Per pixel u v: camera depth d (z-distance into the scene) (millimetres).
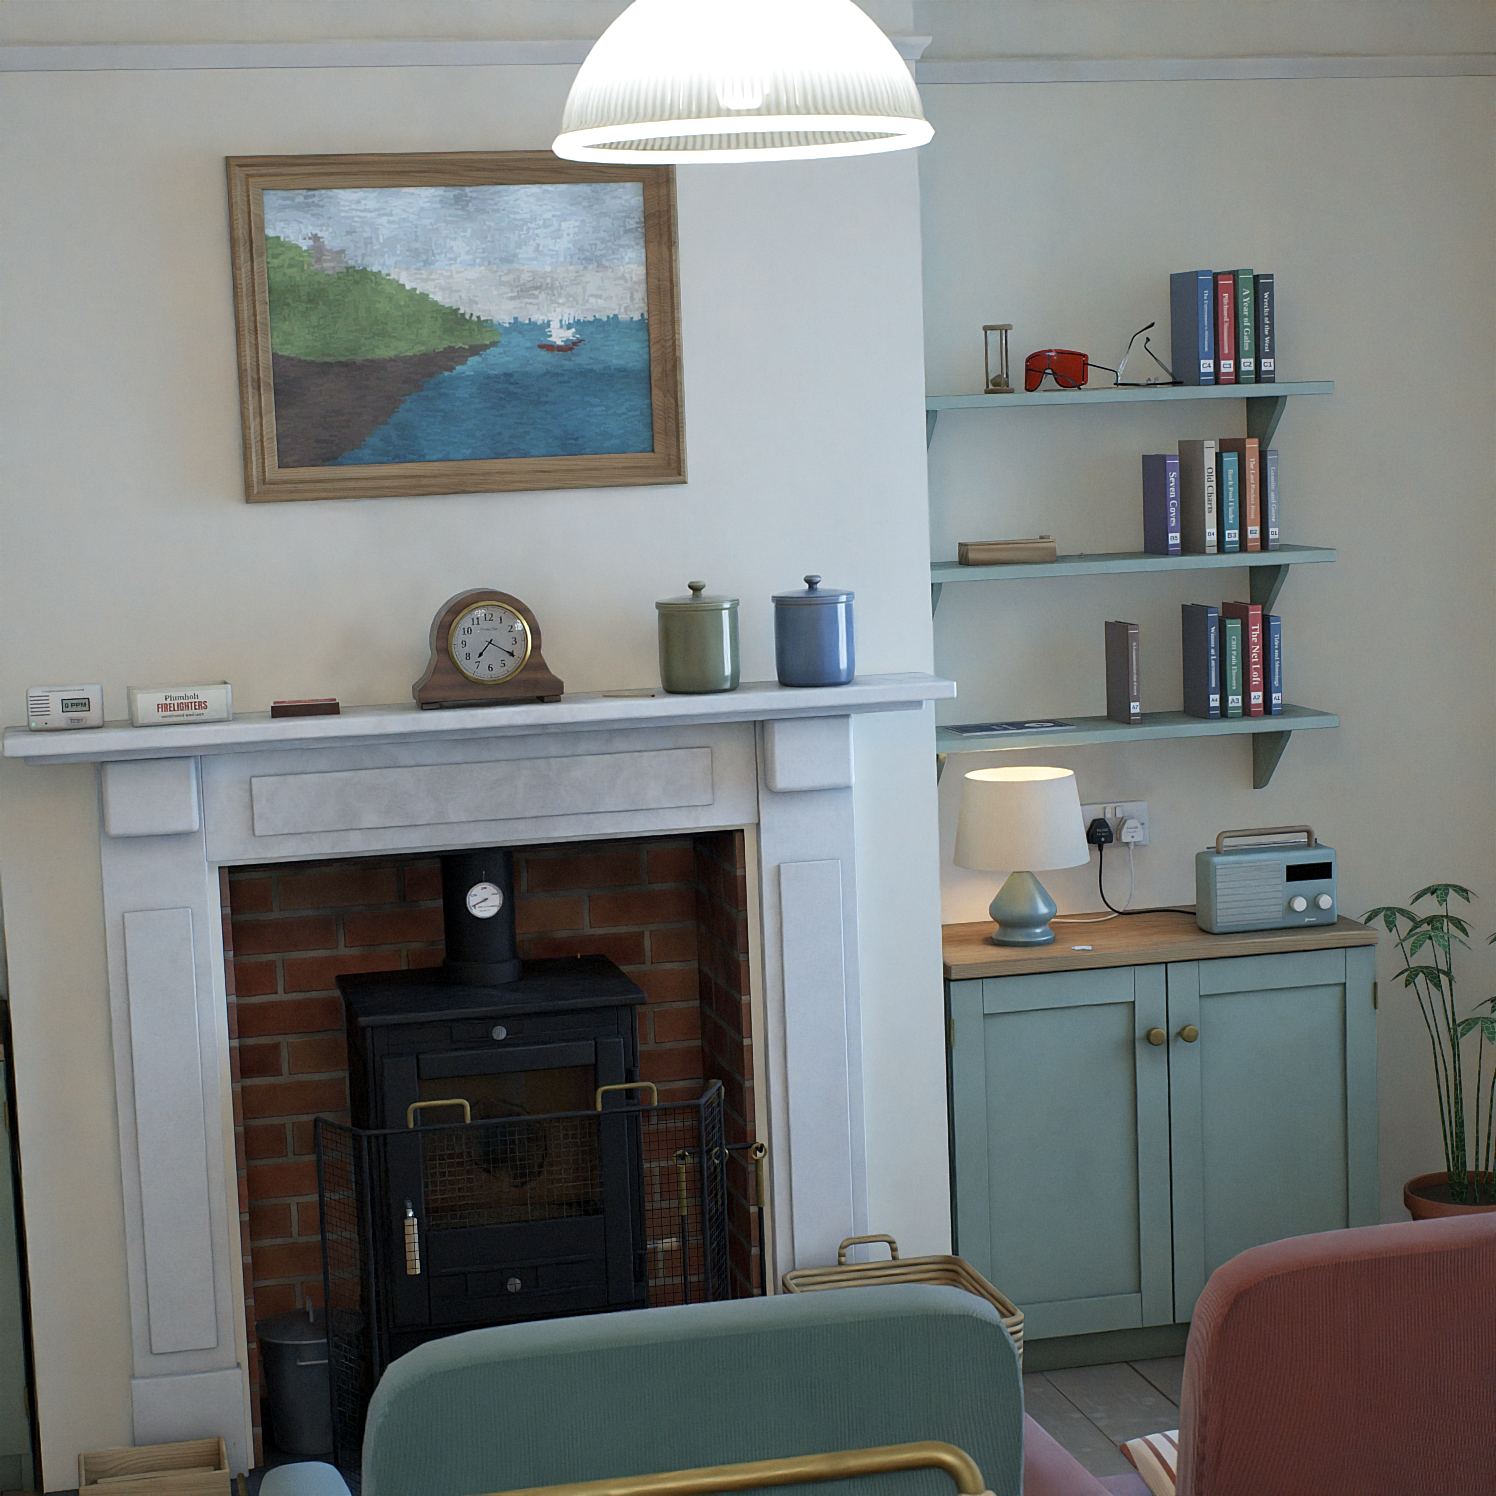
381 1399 2729
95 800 4927
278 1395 5159
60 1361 5014
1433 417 5825
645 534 5088
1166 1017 5431
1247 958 5443
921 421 5177
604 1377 2748
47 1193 4979
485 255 4957
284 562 4955
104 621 4899
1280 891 5499
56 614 4880
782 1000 5198
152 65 4812
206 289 4878
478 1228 5021
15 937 4921
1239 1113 5481
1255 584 5743
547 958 5401
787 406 5120
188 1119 4977
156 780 4857
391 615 5005
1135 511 5707
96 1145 4989
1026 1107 5385
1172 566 5487
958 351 5593
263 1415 5372
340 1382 5158
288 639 4970
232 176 4830
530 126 4969
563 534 5056
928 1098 5316
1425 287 5792
